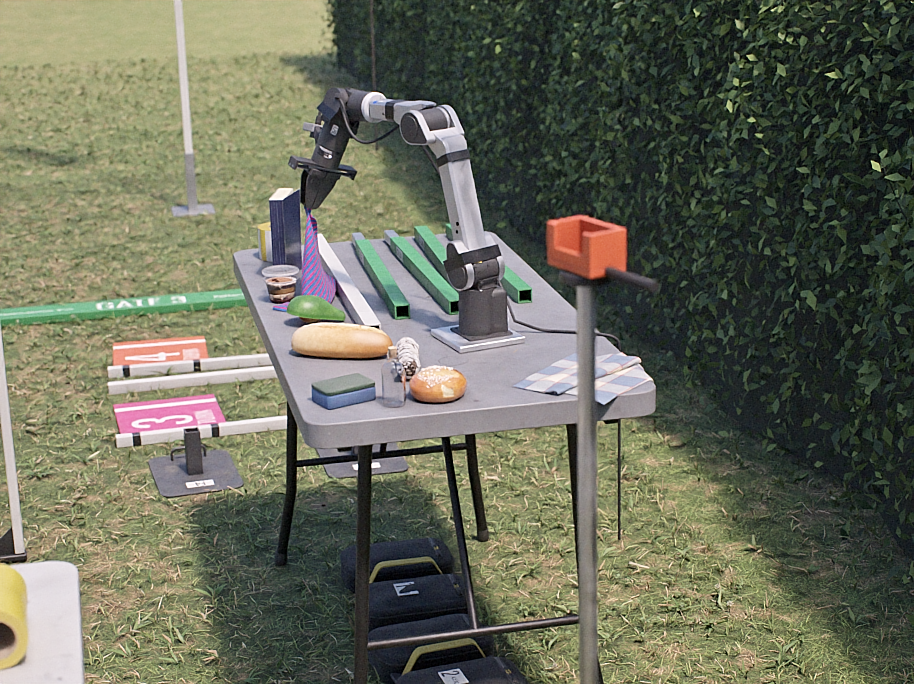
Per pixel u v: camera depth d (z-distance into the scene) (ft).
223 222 24.691
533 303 11.571
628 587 13.021
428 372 9.759
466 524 14.227
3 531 14.339
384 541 13.944
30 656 6.944
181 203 25.937
